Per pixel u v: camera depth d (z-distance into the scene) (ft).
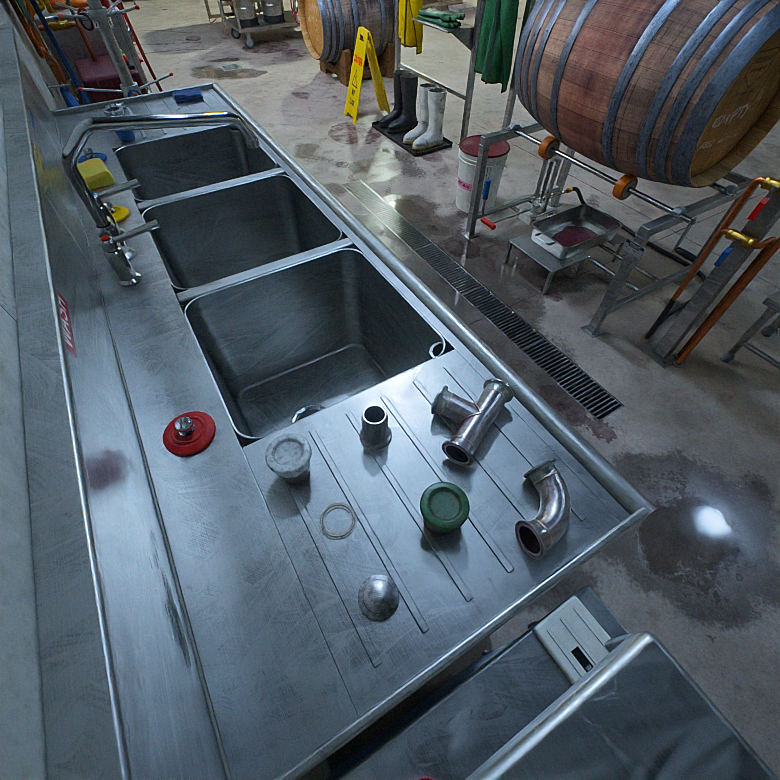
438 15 9.376
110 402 1.907
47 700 0.798
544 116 6.202
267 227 4.096
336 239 3.371
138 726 0.984
